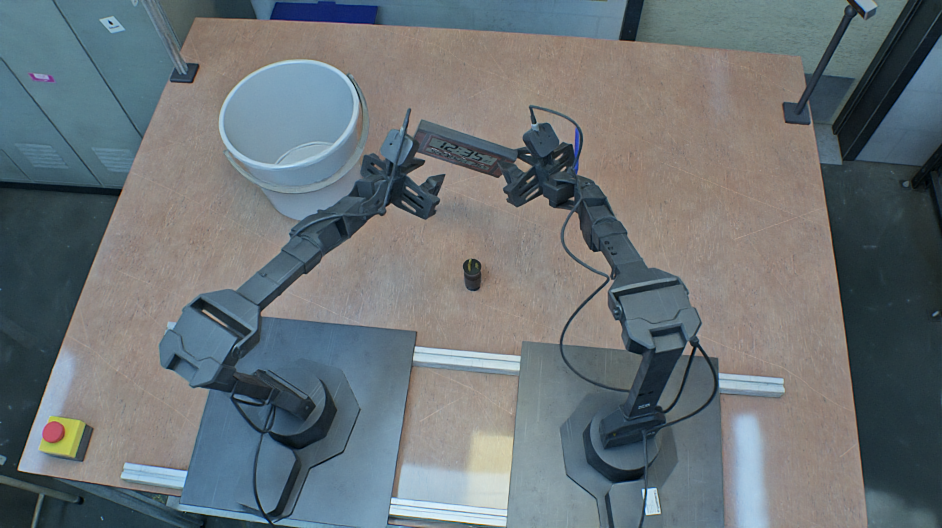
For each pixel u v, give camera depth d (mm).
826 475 1257
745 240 1497
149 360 1390
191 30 1831
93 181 2524
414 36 1799
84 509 2104
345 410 1290
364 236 1518
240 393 1007
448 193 1566
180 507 1888
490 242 1505
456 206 1550
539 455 1254
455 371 1370
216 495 1227
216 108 1699
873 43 2362
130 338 1413
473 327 1413
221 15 2086
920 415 2195
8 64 1980
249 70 1756
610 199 1552
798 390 1336
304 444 1248
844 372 1351
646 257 1481
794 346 1380
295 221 1539
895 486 2091
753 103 1677
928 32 2082
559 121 1658
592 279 1459
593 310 1426
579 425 1269
